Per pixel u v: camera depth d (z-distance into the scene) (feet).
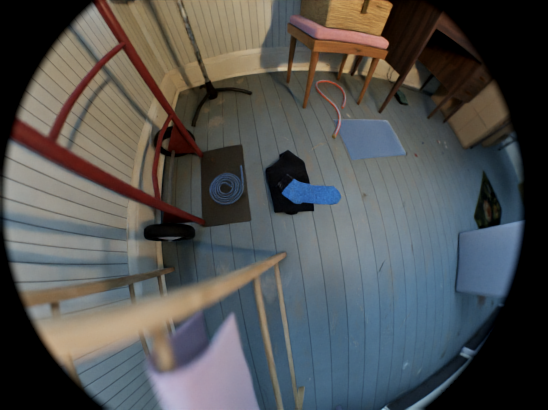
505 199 1.641
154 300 0.275
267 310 1.734
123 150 1.524
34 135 0.181
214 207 2.119
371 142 2.309
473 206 1.798
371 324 1.538
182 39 1.850
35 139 0.189
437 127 2.433
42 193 0.492
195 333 0.502
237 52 2.418
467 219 1.749
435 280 1.562
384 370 1.218
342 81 2.814
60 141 0.631
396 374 1.134
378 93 2.712
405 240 1.831
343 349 1.469
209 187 2.202
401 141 2.310
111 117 1.247
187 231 1.638
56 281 0.485
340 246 1.903
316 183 2.153
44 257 0.440
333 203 2.036
